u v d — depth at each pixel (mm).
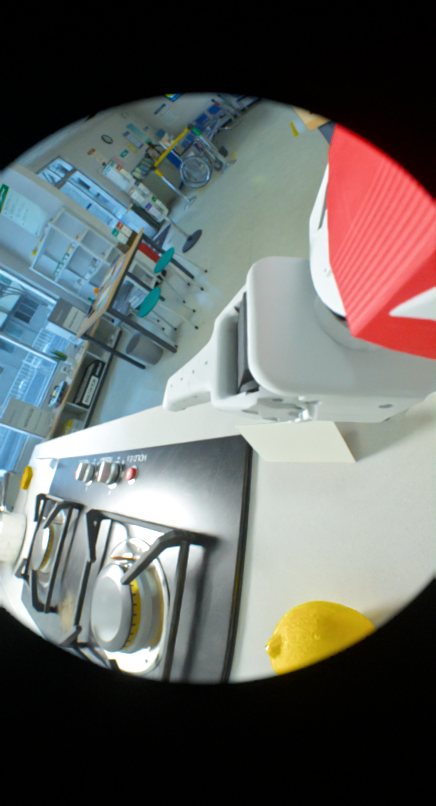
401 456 184
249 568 231
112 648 254
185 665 215
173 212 5442
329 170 55
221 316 100
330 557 189
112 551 378
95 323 3773
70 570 453
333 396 63
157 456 403
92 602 314
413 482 171
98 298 2371
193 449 349
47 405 3457
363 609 154
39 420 3095
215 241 2908
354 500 195
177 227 3339
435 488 159
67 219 2959
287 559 211
